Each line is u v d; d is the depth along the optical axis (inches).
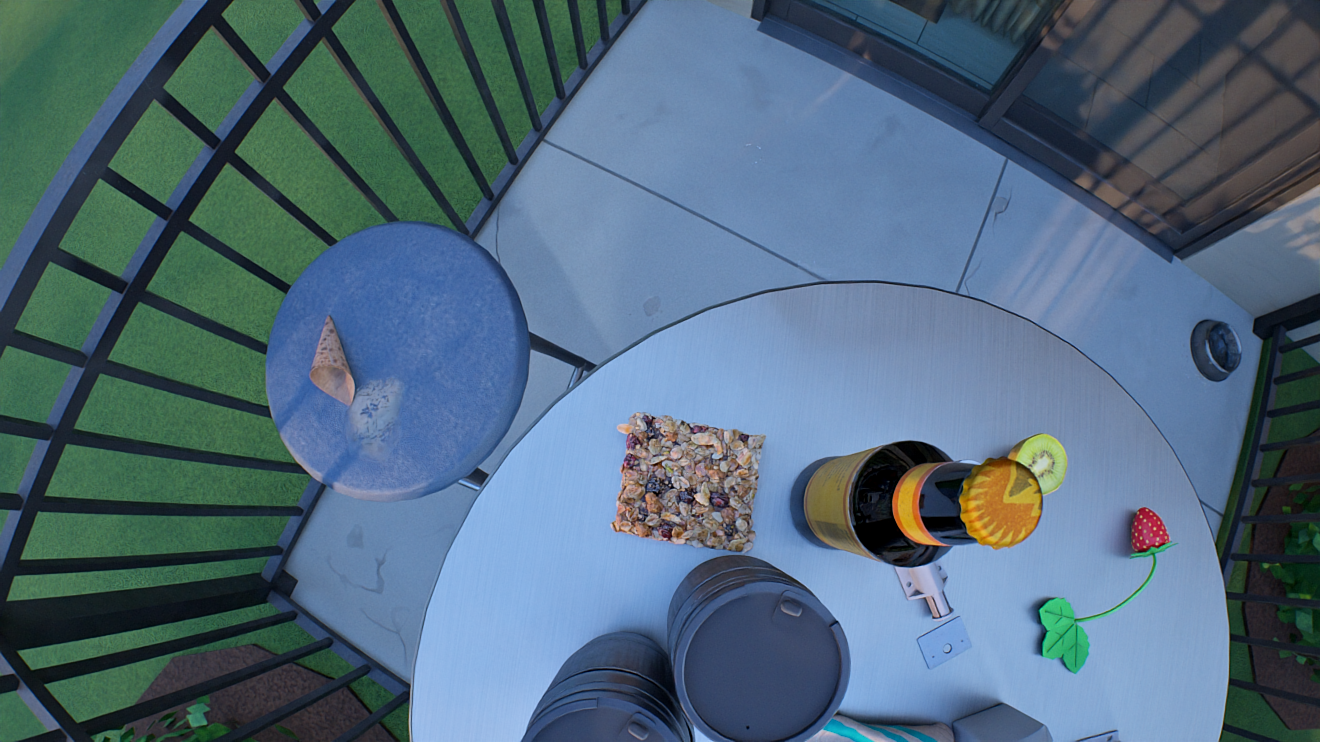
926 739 14.42
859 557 16.48
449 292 29.93
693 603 11.05
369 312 29.64
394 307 29.71
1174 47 42.88
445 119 44.79
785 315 17.93
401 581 54.94
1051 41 50.40
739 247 62.47
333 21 29.44
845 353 17.71
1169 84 46.40
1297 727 49.08
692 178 64.07
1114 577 16.30
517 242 62.31
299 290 30.03
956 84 63.76
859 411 17.35
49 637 25.60
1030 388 17.55
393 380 28.92
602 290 61.31
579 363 47.44
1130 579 16.28
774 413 17.32
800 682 9.96
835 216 63.39
